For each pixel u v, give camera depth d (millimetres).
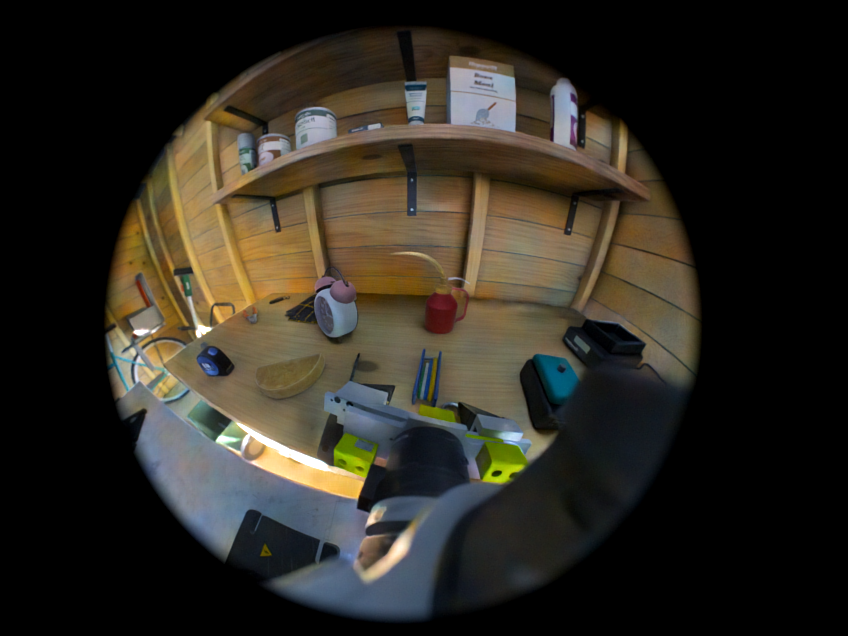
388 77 217
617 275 354
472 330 397
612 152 210
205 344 329
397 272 621
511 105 172
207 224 565
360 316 467
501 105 177
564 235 432
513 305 529
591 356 244
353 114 327
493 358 308
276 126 335
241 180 268
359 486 679
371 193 476
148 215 497
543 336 364
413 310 495
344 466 97
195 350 312
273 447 578
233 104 156
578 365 266
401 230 535
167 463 96
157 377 681
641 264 256
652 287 227
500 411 210
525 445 112
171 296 966
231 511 92
